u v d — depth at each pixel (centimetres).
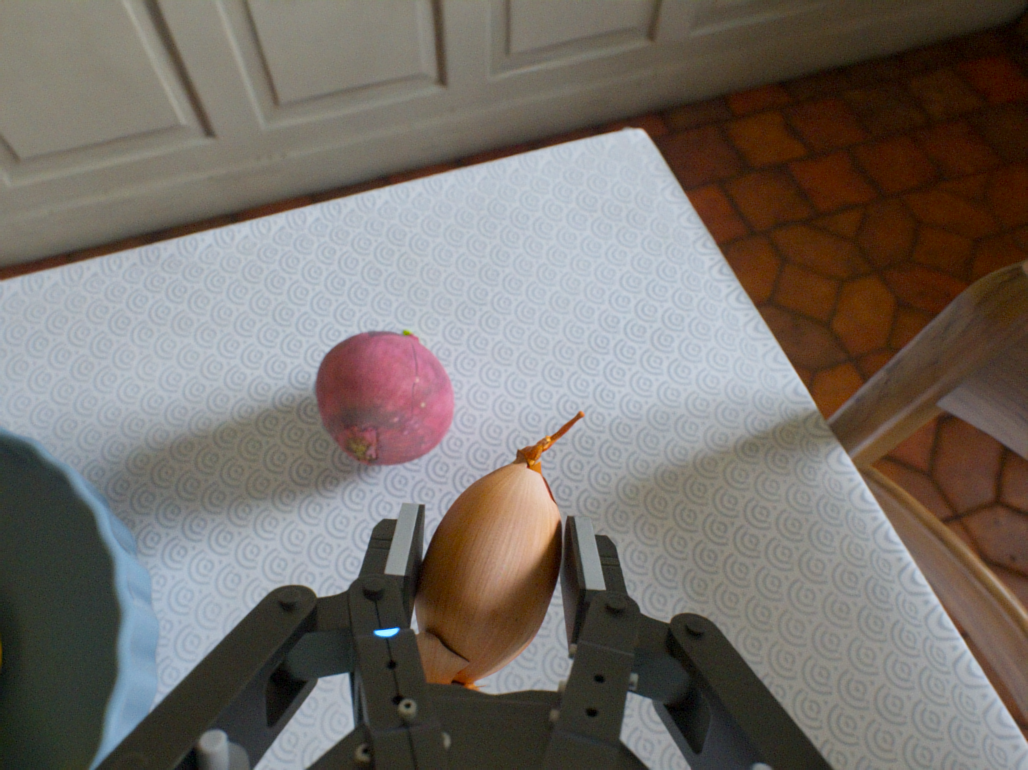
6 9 102.8
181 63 118.8
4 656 33.5
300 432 40.1
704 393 41.8
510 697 14.3
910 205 153.1
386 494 38.5
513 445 40.0
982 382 35.4
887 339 136.9
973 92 170.8
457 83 140.2
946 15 171.1
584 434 40.4
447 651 19.0
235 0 113.3
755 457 39.9
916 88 170.9
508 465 21.3
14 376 41.3
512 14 131.7
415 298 44.5
